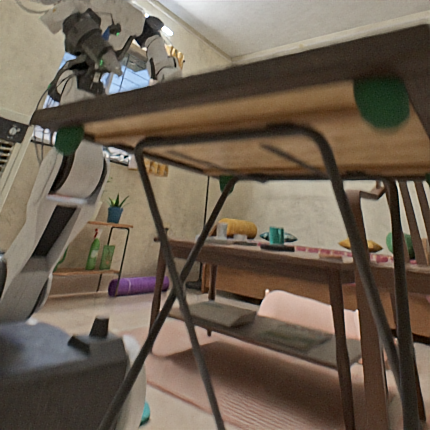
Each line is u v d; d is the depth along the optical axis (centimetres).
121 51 132.2
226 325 132.0
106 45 83.0
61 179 89.4
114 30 91.6
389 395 119.2
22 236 90.3
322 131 62.1
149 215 297.0
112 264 255.3
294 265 121.0
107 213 263.8
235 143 76.8
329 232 309.1
